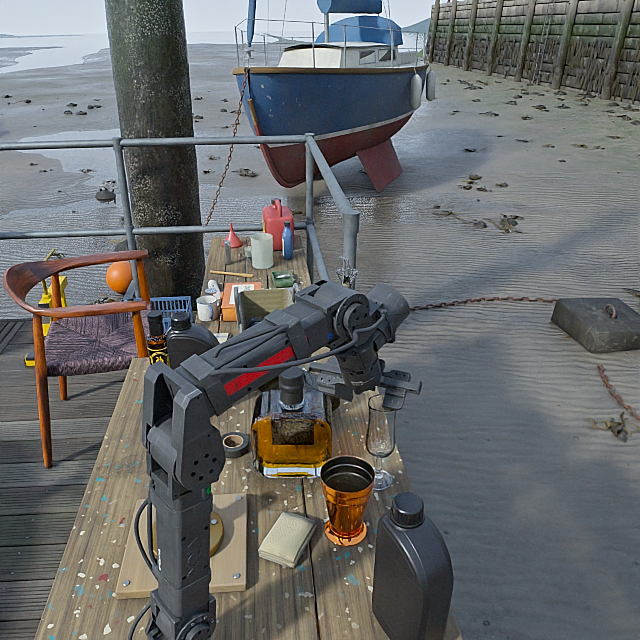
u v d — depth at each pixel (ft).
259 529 3.311
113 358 7.224
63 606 2.845
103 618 2.790
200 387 1.955
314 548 3.190
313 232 10.505
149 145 10.073
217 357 2.074
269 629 2.749
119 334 7.989
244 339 2.091
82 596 2.900
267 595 2.919
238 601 2.886
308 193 10.717
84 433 8.284
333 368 2.868
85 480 7.416
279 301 7.325
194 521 2.146
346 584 2.979
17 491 7.218
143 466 3.785
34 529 6.668
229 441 3.991
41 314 6.659
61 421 8.534
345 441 4.024
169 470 1.989
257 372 2.115
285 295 7.290
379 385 2.814
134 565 3.007
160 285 11.879
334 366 2.874
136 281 11.150
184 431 1.894
